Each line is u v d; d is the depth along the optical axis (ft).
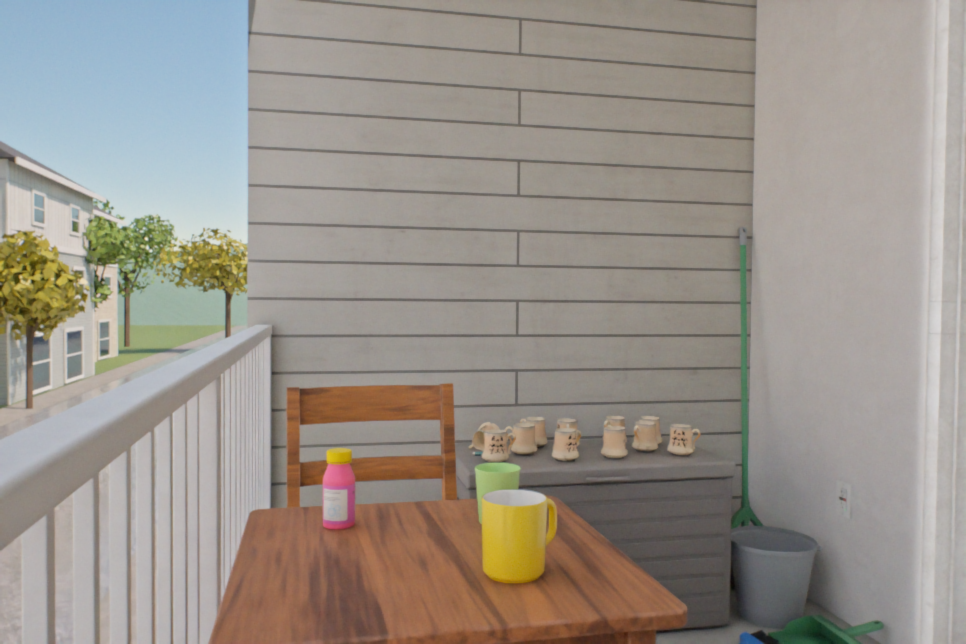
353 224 8.981
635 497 7.793
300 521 3.907
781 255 9.454
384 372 9.109
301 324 8.888
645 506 7.819
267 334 7.983
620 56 9.622
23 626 1.670
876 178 7.850
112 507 2.370
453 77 9.181
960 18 7.007
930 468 7.168
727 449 10.097
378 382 9.097
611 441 8.026
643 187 9.738
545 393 9.542
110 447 1.932
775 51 9.591
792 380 9.227
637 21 9.656
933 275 7.141
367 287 9.037
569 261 9.558
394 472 5.954
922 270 7.249
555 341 9.550
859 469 8.083
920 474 7.266
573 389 9.618
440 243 9.206
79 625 2.026
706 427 10.023
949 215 7.044
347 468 3.808
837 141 8.441
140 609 2.734
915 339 7.331
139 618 2.734
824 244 8.652
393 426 9.150
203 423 4.074
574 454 7.872
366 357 9.058
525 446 8.169
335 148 8.912
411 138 9.096
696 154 9.880
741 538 8.773
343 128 8.925
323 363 8.954
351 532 3.732
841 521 8.358
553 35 9.429
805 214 8.991
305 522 3.891
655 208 9.782
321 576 3.140
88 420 1.946
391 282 9.095
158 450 3.069
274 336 8.828
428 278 9.188
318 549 3.476
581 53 9.512
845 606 8.290
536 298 9.481
